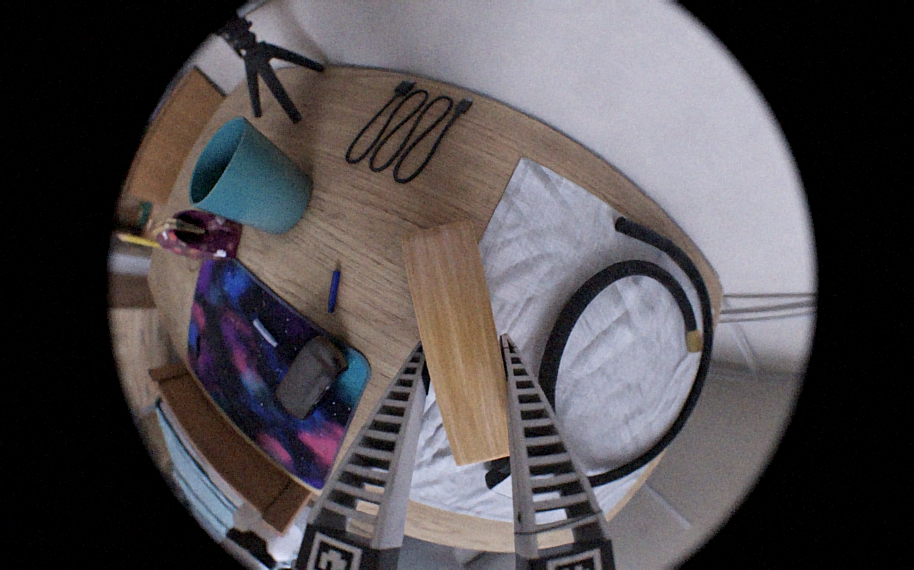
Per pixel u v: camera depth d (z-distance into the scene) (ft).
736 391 1.063
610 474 0.535
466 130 0.617
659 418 0.605
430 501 0.547
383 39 0.482
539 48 0.384
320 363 0.447
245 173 0.301
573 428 0.585
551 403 0.490
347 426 0.547
